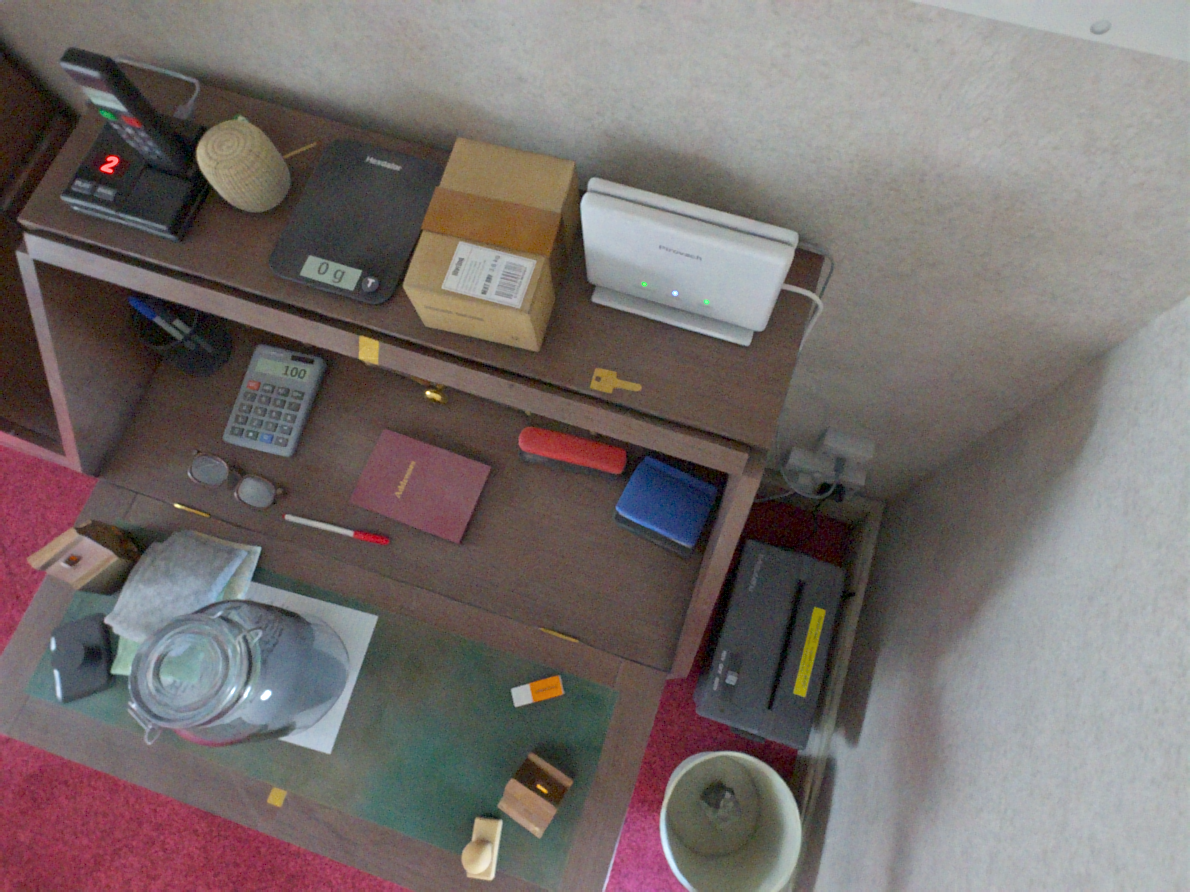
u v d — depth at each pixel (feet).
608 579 3.286
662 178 2.760
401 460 3.417
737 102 2.309
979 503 3.631
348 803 3.046
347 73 2.788
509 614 3.251
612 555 3.317
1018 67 1.912
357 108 2.968
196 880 5.160
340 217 2.715
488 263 2.377
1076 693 2.405
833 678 5.001
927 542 4.182
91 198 2.703
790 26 2.008
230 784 3.078
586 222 2.280
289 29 2.668
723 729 5.368
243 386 3.530
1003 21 1.815
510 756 3.083
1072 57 1.845
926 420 3.890
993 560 3.288
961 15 1.834
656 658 3.185
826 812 4.501
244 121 2.860
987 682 3.006
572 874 2.956
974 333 3.039
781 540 5.755
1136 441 2.503
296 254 2.674
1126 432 2.577
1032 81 1.936
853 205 2.568
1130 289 2.524
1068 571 2.667
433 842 2.998
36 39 3.268
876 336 3.293
